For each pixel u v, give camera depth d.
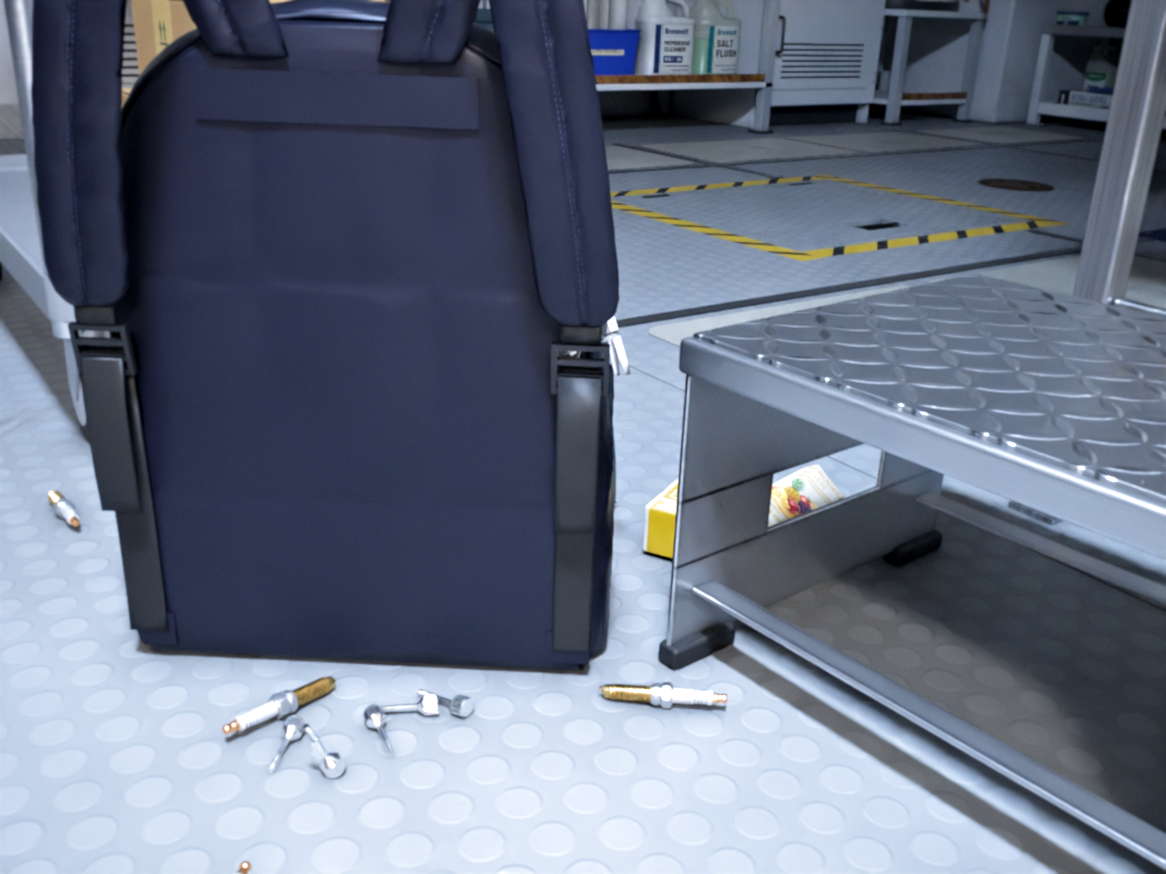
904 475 0.828
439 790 0.598
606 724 0.657
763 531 0.736
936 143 3.553
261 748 0.625
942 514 0.947
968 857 0.564
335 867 0.542
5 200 1.321
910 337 0.640
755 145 3.321
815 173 2.830
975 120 4.331
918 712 0.588
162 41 1.007
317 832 0.565
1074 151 3.511
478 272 0.609
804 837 0.574
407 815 0.579
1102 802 0.526
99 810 0.573
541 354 0.625
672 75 3.364
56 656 0.702
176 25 0.972
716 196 2.440
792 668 0.720
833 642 0.751
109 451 0.628
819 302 1.598
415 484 0.657
